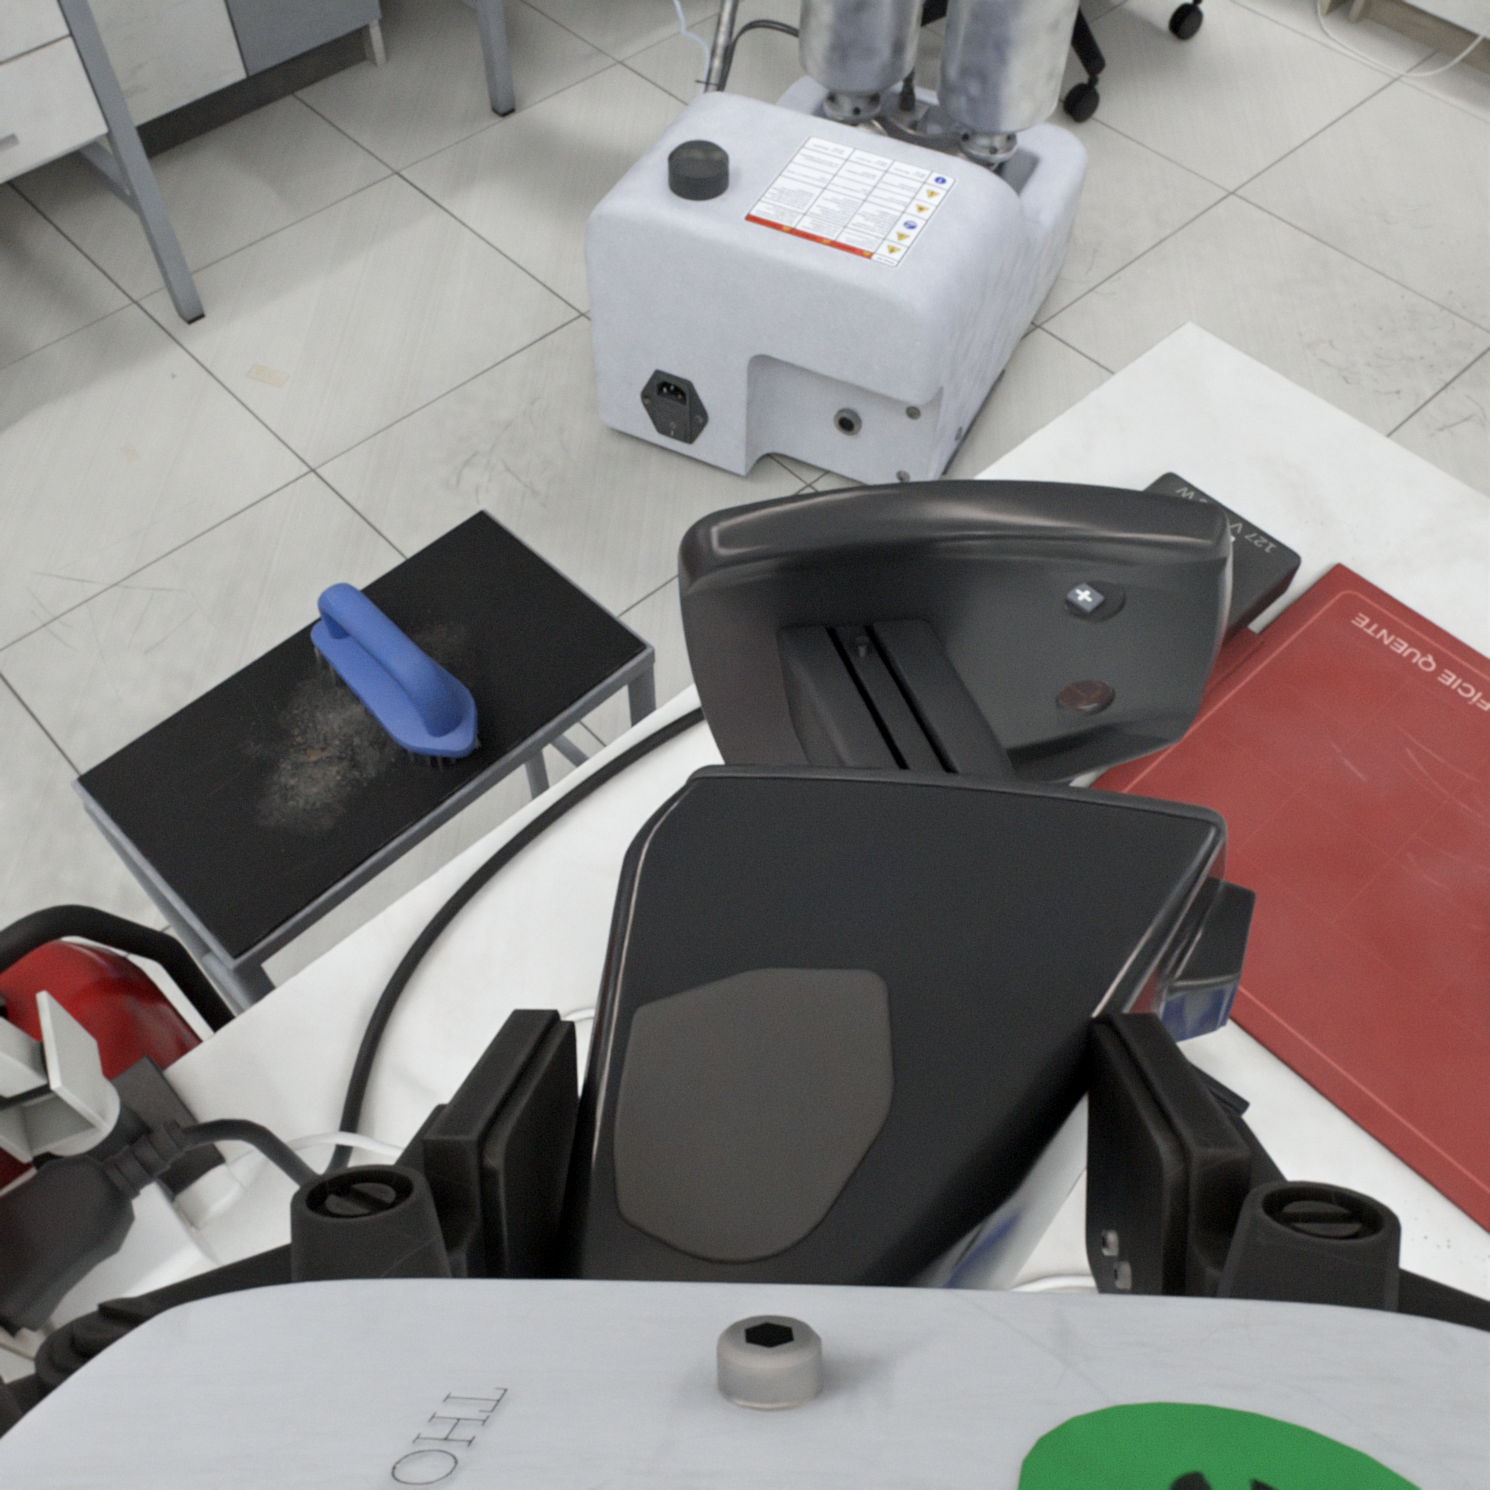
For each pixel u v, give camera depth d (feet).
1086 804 0.570
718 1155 0.481
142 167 5.689
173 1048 2.186
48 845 4.816
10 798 4.922
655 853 0.546
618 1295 0.298
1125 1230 0.459
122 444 5.899
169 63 6.618
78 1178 1.205
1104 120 7.210
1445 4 7.259
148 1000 2.191
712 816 0.556
